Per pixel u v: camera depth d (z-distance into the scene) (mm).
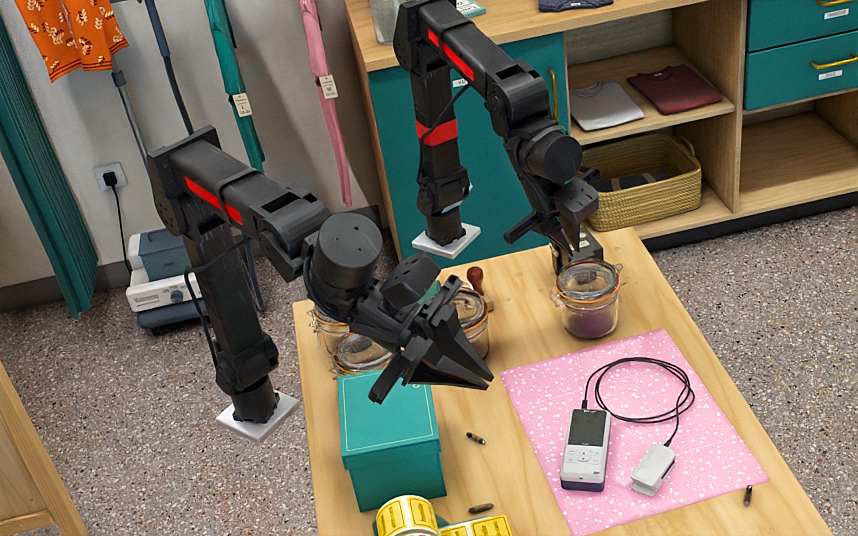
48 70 2785
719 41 2944
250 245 3127
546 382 1441
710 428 1325
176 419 2871
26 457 2330
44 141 3041
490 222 2959
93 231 3329
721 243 3188
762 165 3341
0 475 2350
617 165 3361
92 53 2783
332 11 3068
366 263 940
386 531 1118
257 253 3490
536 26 2627
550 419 1379
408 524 1110
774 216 3216
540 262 1678
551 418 1380
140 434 2841
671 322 1509
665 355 1452
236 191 1074
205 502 2596
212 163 1130
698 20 3067
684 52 3242
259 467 2671
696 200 3170
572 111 3012
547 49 2686
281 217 1011
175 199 1182
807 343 2764
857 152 3325
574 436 1307
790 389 2632
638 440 1325
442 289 1050
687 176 3101
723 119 3043
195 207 1205
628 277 1612
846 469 2396
